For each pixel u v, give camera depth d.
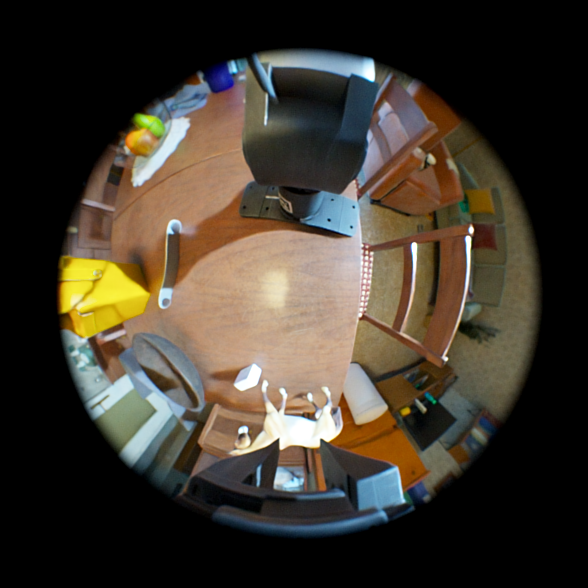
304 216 0.142
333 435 0.117
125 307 0.099
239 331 0.188
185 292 0.168
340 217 0.153
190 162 0.111
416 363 1.320
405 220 0.881
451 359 0.892
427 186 0.398
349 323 0.197
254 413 0.823
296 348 0.200
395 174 0.405
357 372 0.984
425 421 0.486
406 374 1.117
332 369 0.216
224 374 0.207
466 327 0.712
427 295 1.071
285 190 0.092
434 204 0.481
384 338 1.120
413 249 0.266
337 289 0.184
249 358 0.200
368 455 0.359
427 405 0.640
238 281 0.172
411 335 1.163
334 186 0.057
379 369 1.223
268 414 0.135
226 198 0.144
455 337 0.908
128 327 0.168
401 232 0.906
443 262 0.178
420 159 0.236
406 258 0.302
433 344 0.191
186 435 0.942
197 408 0.148
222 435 0.276
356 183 0.409
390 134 0.262
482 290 0.483
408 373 1.119
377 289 1.001
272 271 0.173
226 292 0.174
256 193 0.138
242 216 0.148
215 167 0.125
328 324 0.194
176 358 0.135
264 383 0.203
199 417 1.380
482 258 0.446
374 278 0.979
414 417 0.593
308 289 0.181
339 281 0.182
